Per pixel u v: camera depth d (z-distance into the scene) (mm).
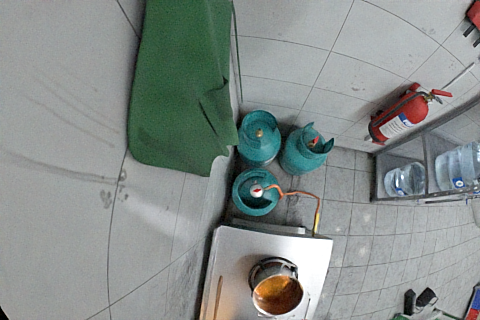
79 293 98
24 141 63
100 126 158
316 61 646
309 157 988
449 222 1177
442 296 825
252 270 755
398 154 1348
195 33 238
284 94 931
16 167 54
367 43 476
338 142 1414
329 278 1172
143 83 204
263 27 540
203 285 835
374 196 1360
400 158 1351
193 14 208
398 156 1394
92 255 140
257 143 930
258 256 788
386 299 1024
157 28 175
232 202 1386
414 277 1050
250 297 720
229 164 1183
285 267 706
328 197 1378
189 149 449
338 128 1172
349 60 585
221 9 327
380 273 1134
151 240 296
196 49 264
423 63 426
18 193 54
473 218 1102
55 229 92
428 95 461
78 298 93
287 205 1370
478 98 338
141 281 247
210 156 648
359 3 346
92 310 107
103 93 152
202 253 745
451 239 1098
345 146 1466
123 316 167
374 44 467
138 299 225
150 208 291
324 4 395
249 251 797
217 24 358
